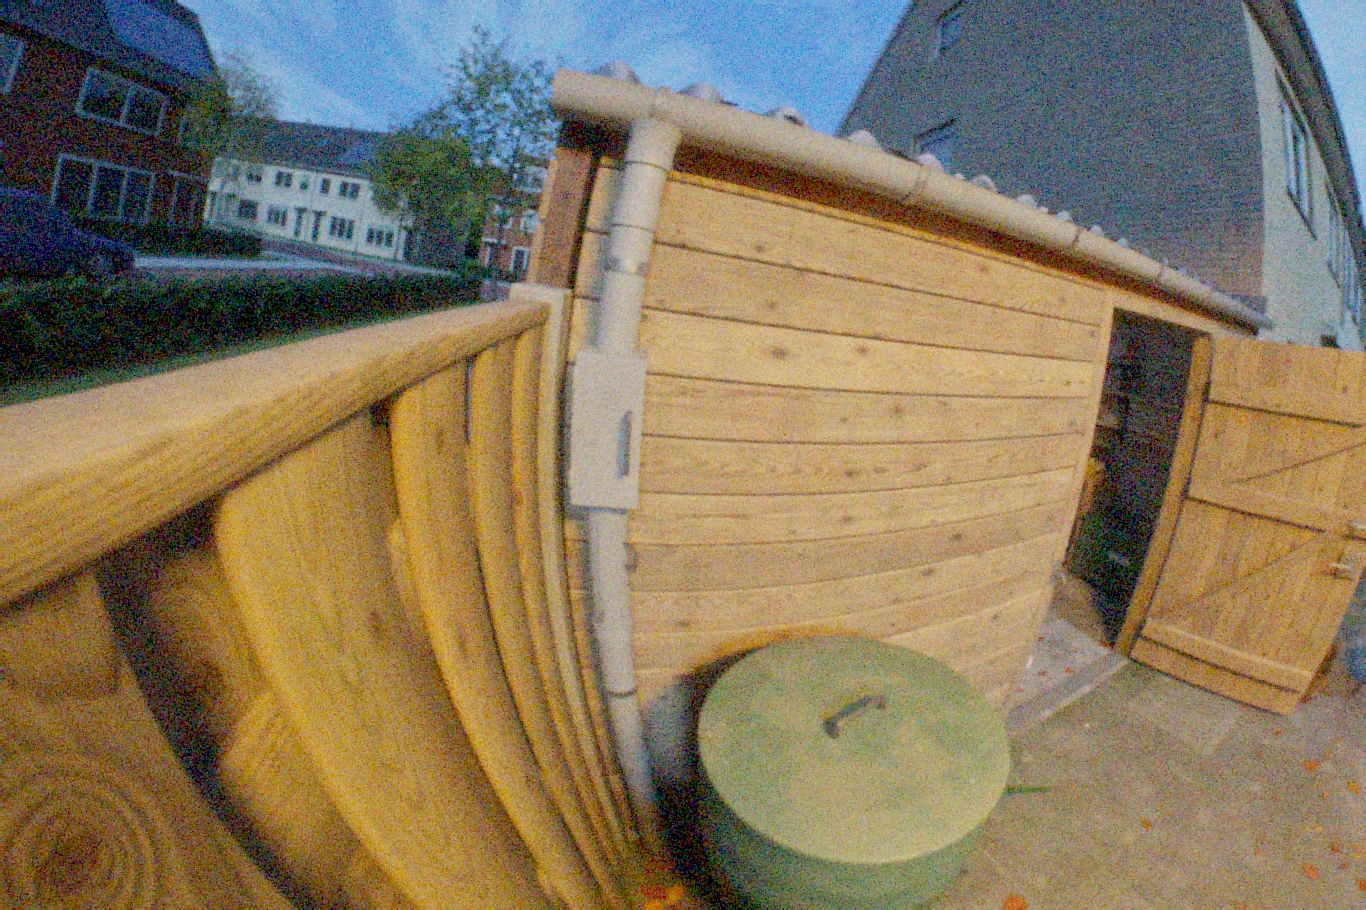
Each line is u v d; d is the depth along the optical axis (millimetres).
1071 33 4517
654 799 672
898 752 533
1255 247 2668
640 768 656
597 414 644
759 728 548
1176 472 2096
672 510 842
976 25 6227
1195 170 3163
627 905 378
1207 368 2077
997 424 1271
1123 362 3333
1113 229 3870
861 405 1052
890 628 1127
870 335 1056
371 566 126
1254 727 1159
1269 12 2865
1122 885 552
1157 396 3245
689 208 846
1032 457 1360
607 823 557
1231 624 1592
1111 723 1473
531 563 524
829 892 304
